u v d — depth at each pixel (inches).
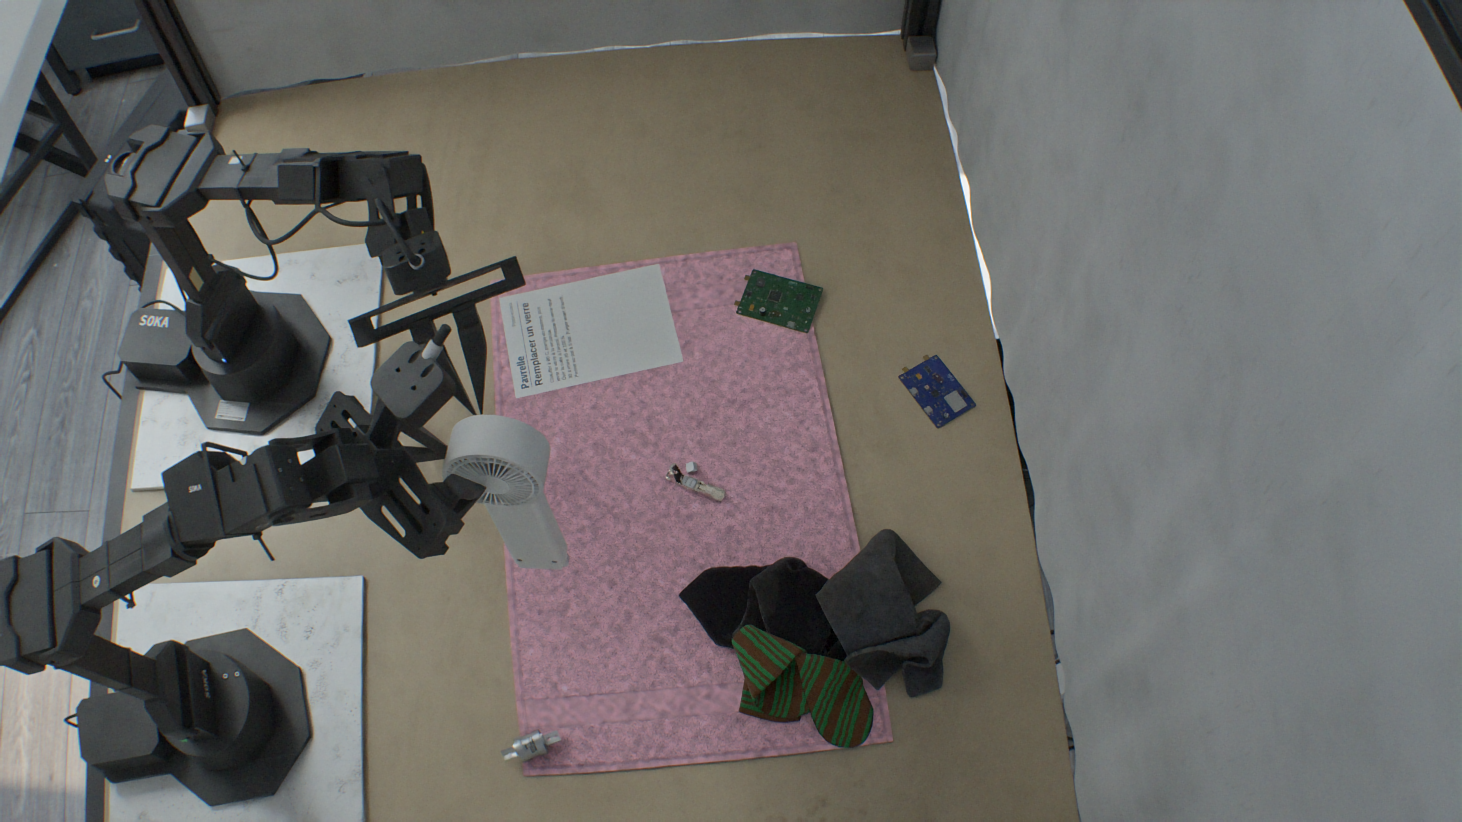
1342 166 24.09
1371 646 24.03
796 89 64.43
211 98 62.65
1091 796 45.76
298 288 57.98
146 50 105.15
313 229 60.02
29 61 14.30
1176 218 34.55
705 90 64.30
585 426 54.98
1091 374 44.38
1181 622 35.95
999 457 54.81
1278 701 28.93
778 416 55.37
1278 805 29.13
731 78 64.73
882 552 50.92
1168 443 36.91
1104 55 38.77
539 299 57.92
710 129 63.04
